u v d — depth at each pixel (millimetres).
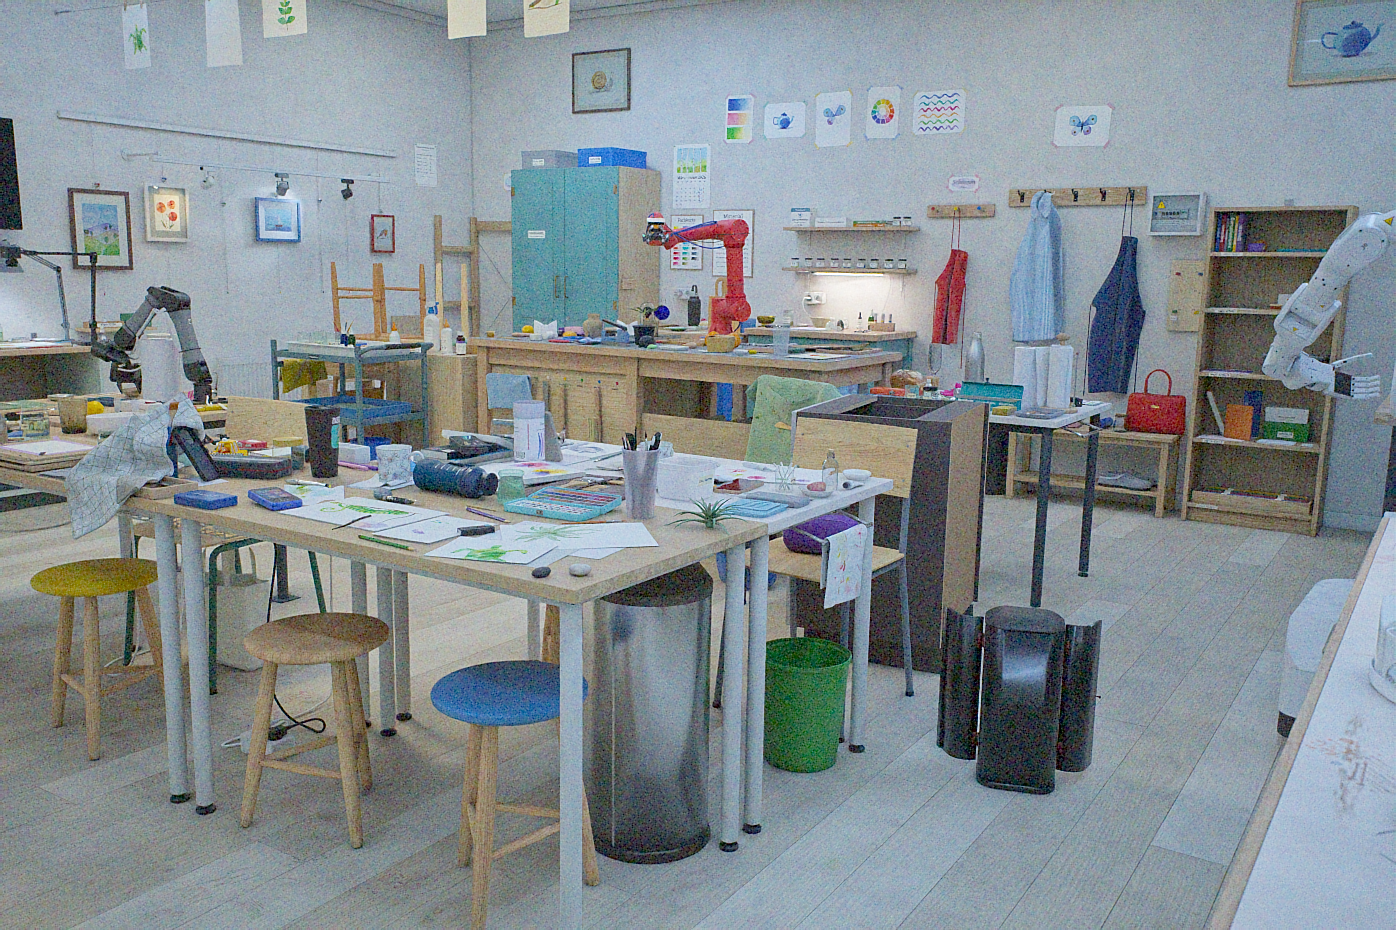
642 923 2305
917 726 3312
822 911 2360
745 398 7267
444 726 3253
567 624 2021
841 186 7268
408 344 5702
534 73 8474
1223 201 6102
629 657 2462
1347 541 5717
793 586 3688
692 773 2546
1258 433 6076
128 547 3769
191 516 2536
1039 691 2857
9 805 2764
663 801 2517
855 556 2786
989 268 6823
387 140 8217
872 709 3433
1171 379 6357
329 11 7708
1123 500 6568
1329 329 5894
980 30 6671
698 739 2547
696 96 7754
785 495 2714
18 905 2347
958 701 3012
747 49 7500
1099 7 6309
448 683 2330
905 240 7084
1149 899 2435
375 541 2264
